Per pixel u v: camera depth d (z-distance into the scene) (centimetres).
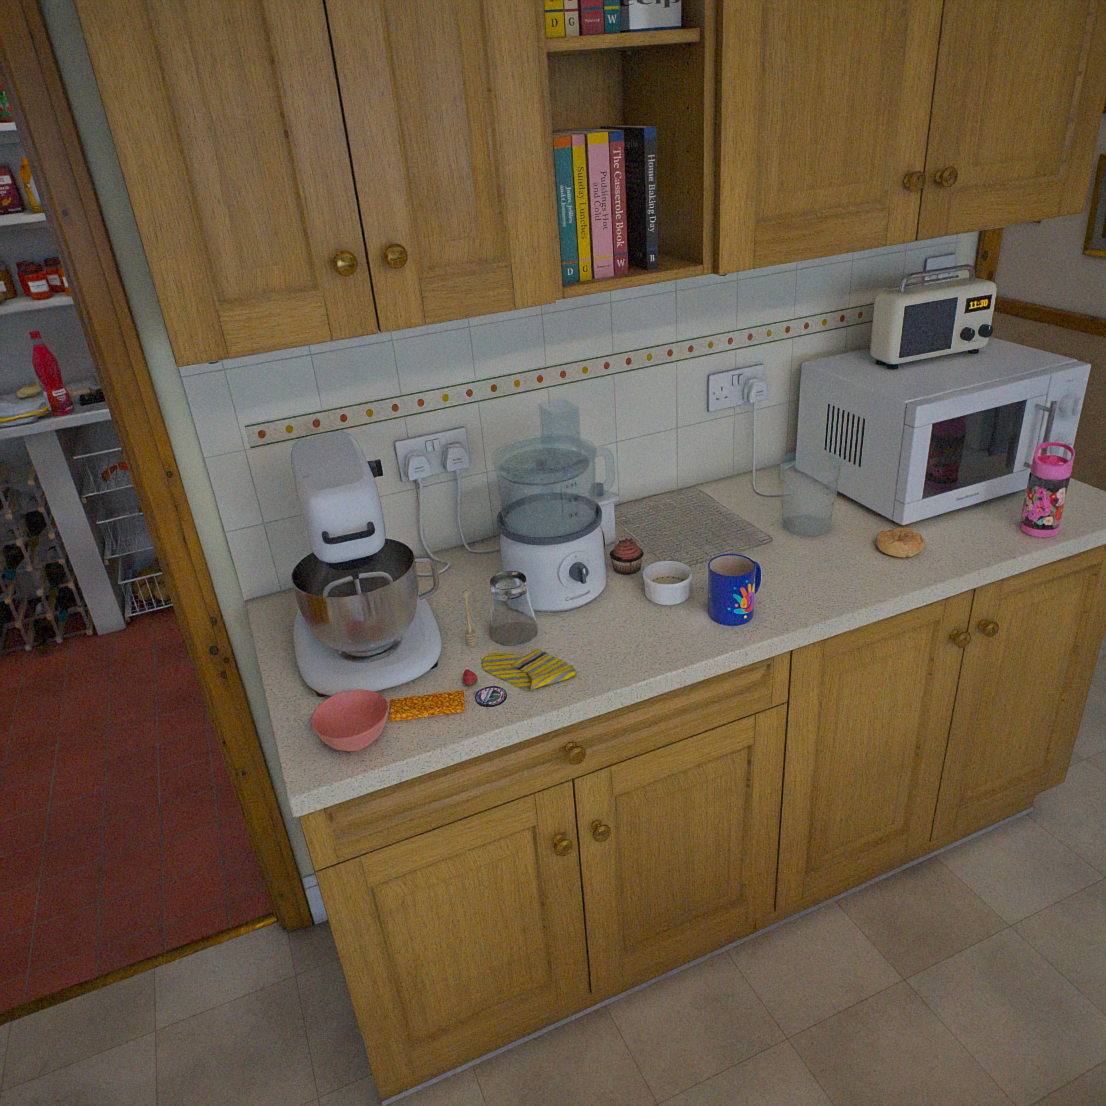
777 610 157.0
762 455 210.6
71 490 315.5
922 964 193.3
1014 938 197.2
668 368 190.3
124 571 357.7
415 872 144.7
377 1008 153.3
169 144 111.0
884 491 180.8
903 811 195.0
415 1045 161.8
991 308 186.3
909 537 171.8
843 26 140.3
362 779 127.2
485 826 145.6
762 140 143.6
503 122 125.8
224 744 186.1
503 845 149.9
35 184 137.0
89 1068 186.2
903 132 152.6
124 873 233.3
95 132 133.8
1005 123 160.4
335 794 126.4
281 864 203.1
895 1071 173.4
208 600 169.5
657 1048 181.0
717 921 183.0
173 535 162.1
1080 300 306.3
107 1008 198.4
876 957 195.6
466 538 187.8
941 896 208.4
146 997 200.1
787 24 136.5
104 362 146.0
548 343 176.8
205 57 108.9
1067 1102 166.1
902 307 178.8
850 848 192.7
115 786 263.7
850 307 202.7
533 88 125.5
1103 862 213.5
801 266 192.9
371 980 149.9
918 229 162.4
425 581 175.5
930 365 187.1
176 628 341.5
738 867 179.2
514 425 181.3
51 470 310.2
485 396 176.1
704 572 170.6
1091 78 163.8
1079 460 321.9
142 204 112.5
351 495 131.8
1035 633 185.7
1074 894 206.2
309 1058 184.6
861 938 200.0
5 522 354.7
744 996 189.7
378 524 135.2
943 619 171.2
